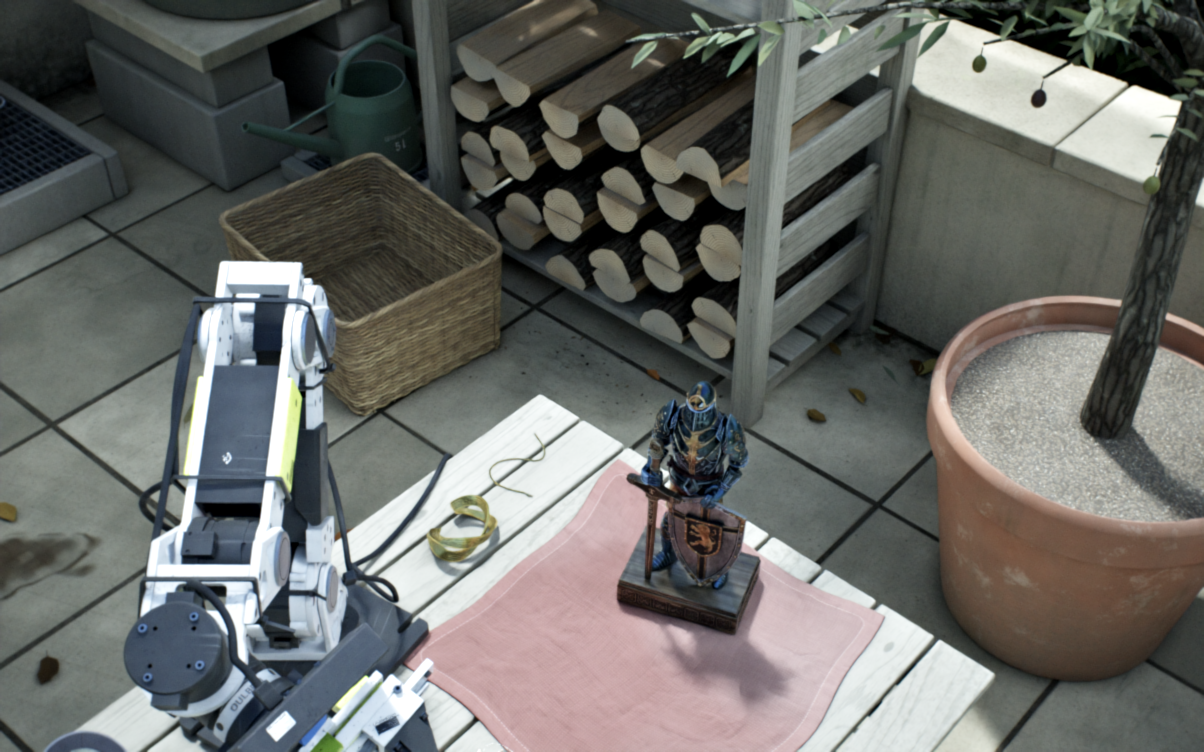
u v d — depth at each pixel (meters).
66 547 2.494
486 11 2.863
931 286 2.817
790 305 2.639
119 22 3.140
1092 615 2.151
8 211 3.041
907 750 1.372
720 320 2.654
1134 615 2.152
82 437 2.689
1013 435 2.160
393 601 1.474
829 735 1.383
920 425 2.738
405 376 2.736
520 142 2.746
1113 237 2.494
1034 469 2.109
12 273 3.039
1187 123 1.824
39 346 2.873
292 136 3.072
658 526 1.570
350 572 1.367
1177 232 1.930
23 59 3.450
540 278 3.052
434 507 1.590
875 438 2.711
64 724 2.237
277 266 1.207
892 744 1.377
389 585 1.423
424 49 2.782
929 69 2.622
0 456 2.653
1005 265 2.674
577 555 1.540
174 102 3.206
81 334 2.900
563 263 2.868
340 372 2.683
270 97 3.226
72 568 2.460
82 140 3.204
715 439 1.349
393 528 1.567
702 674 1.426
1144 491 2.080
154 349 2.871
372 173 3.201
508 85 2.709
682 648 1.451
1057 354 2.296
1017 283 2.677
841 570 2.474
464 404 2.763
